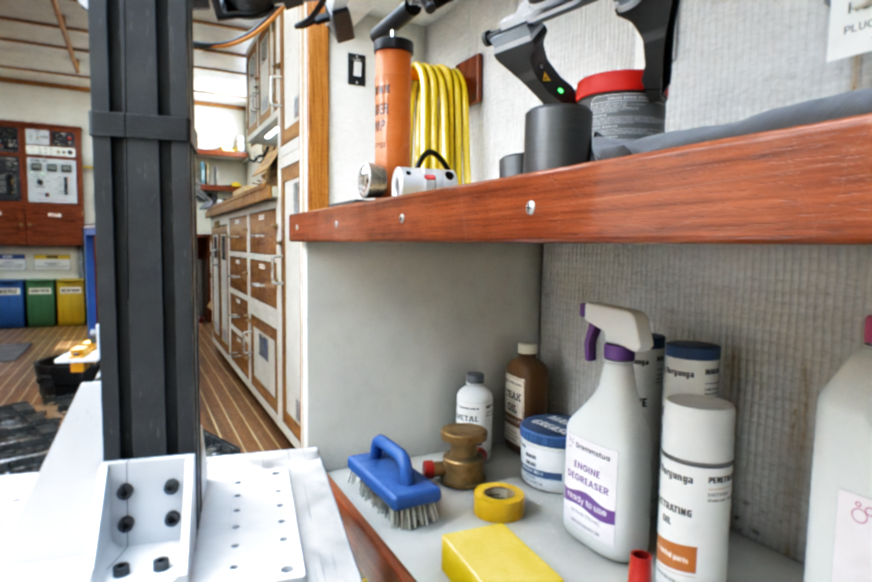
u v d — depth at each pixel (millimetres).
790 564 644
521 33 476
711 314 743
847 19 539
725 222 221
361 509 761
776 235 204
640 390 734
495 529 630
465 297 977
